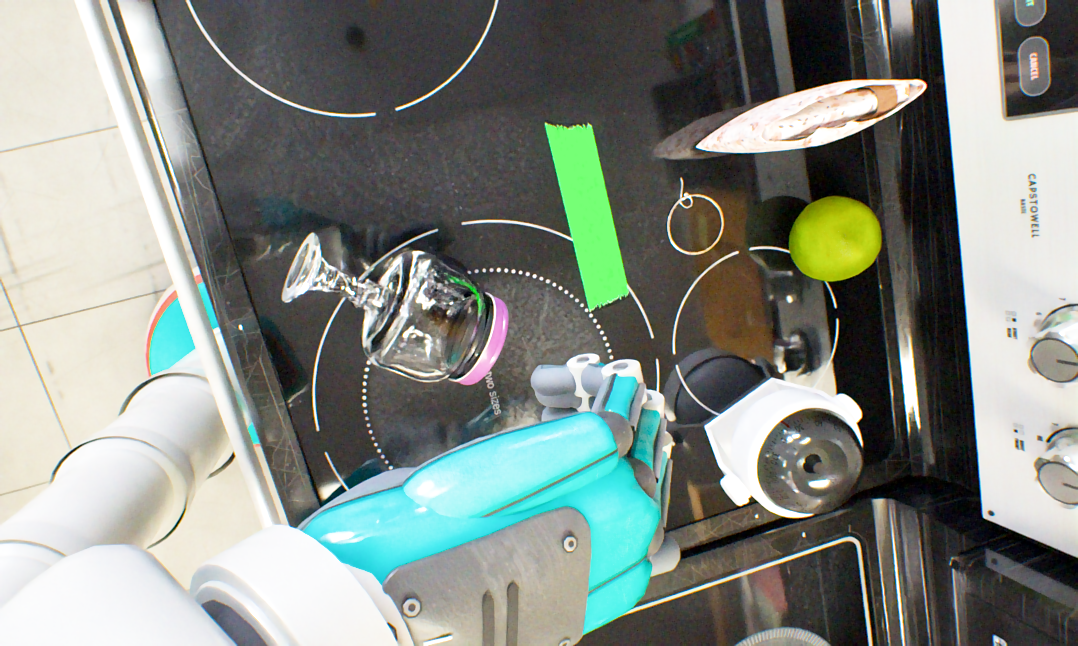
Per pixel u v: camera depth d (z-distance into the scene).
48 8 1.220
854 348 0.617
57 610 0.081
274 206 0.502
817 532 0.646
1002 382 0.509
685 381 0.591
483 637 0.113
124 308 1.340
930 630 0.648
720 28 0.539
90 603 0.083
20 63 1.228
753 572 0.642
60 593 0.084
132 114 0.557
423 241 0.527
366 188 0.512
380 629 0.097
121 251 1.319
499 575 0.113
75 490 0.595
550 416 0.187
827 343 0.611
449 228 0.529
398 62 0.499
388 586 0.105
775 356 0.603
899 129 0.571
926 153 0.555
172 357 1.231
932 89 0.532
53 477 0.695
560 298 0.556
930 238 0.575
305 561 0.099
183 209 0.489
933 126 0.541
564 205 0.542
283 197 0.502
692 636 0.643
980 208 0.485
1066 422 0.472
